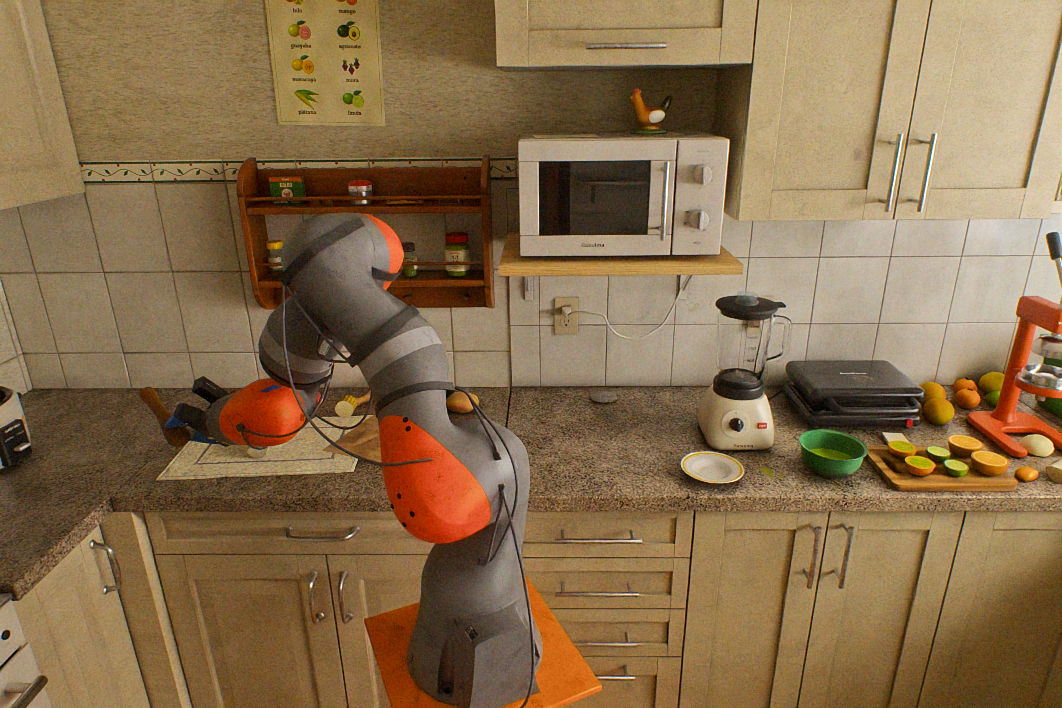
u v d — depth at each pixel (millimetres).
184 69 1798
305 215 1926
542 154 1485
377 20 1745
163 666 1718
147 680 1735
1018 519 1567
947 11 1425
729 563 1632
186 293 2013
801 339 2025
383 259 1126
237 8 1744
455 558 1107
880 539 1601
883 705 1783
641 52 1462
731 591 1661
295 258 1040
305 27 1754
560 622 1703
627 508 1528
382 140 1854
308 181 1873
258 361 2086
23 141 1681
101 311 2037
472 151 1860
